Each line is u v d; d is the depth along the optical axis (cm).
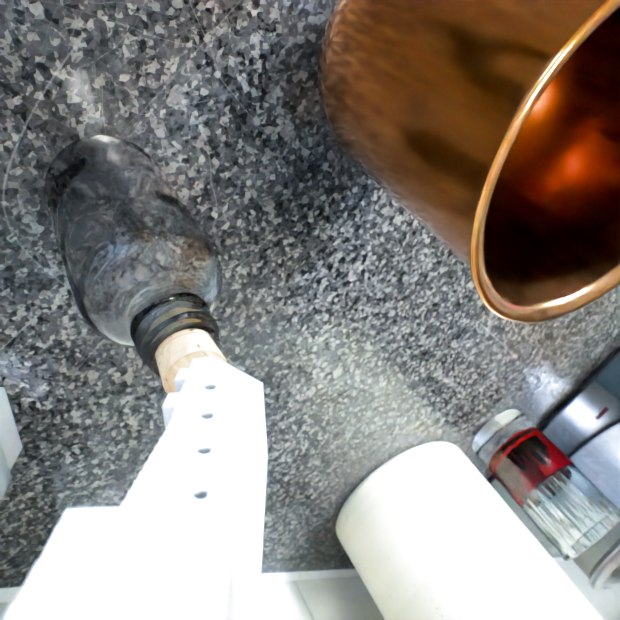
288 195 23.5
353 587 50.8
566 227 18.6
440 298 33.2
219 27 18.3
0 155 17.4
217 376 10.5
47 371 23.1
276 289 26.4
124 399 26.0
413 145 14.4
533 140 20.4
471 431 46.5
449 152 13.2
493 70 12.1
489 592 34.8
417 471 41.1
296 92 20.9
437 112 13.4
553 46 11.2
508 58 11.9
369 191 25.5
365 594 51.1
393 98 14.8
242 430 8.7
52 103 17.3
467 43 12.8
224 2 17.9
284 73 20.3
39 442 25.1
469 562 36.2
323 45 17.9
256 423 8.9
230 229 23.2
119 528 5.5
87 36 16.6
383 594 39.1
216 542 5.3
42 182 18.5
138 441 28.2
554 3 11.7
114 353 24.2
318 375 32.0
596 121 18.6
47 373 23.1
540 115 20.3
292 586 45.5
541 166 20.0
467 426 45.6
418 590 36.7
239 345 27.5
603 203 18.3
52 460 26.2
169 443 8.4
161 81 18.4
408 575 37.5
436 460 42.0
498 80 12.0
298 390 31.9
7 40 15.8
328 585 48.7
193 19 17.7
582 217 18.5
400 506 39.8
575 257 17.9
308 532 43.3
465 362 39.2
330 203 24.9
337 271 27.6
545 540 79.3
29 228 19.2
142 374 25.6
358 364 33.2
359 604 49.3
